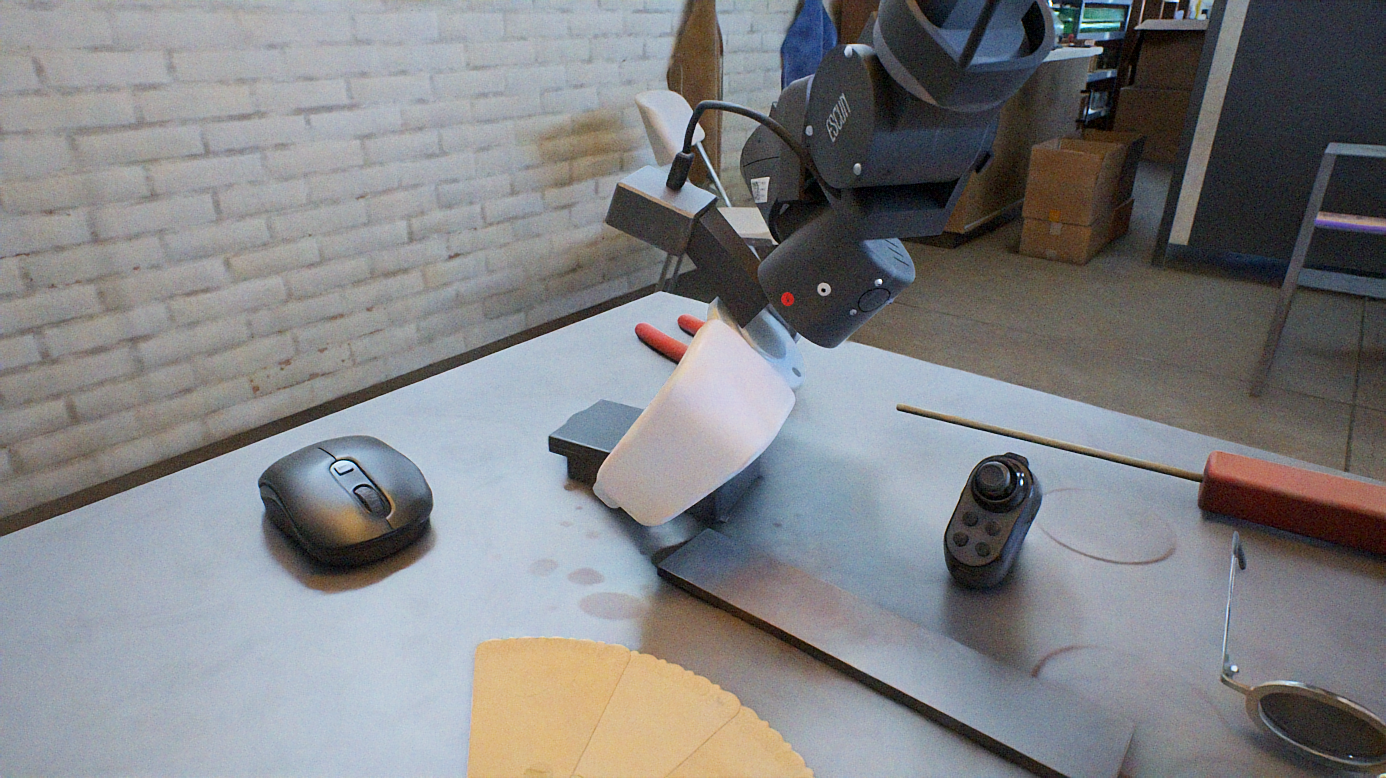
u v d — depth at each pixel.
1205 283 3.625
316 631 0.352
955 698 0.312
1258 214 3.525
